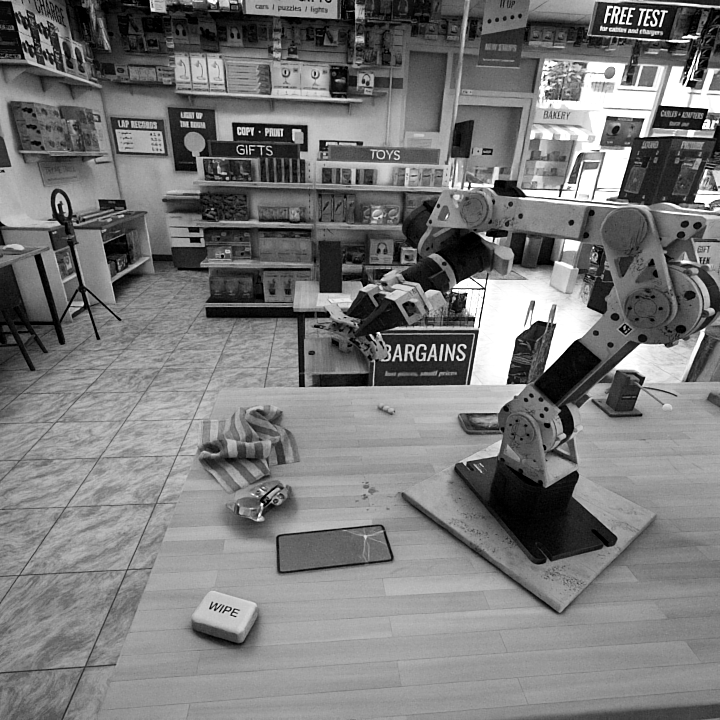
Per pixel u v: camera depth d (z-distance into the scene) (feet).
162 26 15.718
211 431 2.807
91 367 9.904
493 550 1.971
